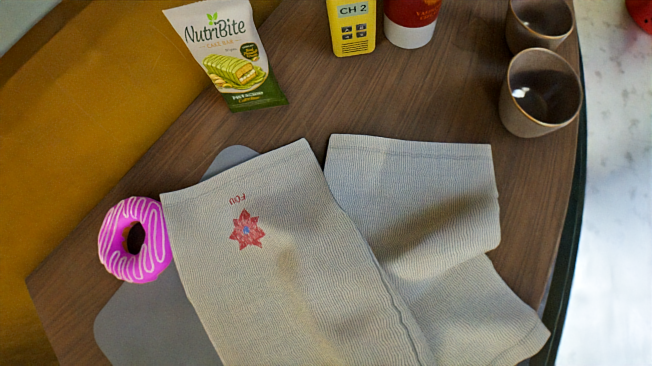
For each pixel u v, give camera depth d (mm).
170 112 364
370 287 145
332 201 220
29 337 203
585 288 102
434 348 102
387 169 246
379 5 419
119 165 315
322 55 385
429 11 294
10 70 200
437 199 205
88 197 285
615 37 281
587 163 198
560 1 235
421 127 268
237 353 140
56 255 240
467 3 363
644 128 169
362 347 110
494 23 322
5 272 190
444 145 241
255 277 198
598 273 104
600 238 128
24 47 208
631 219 116
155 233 225
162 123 357
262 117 342
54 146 243
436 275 149
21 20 96
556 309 112
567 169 159
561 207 139
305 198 242
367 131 288
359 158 260
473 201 181
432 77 306
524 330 78
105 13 265
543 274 107
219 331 160
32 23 100
